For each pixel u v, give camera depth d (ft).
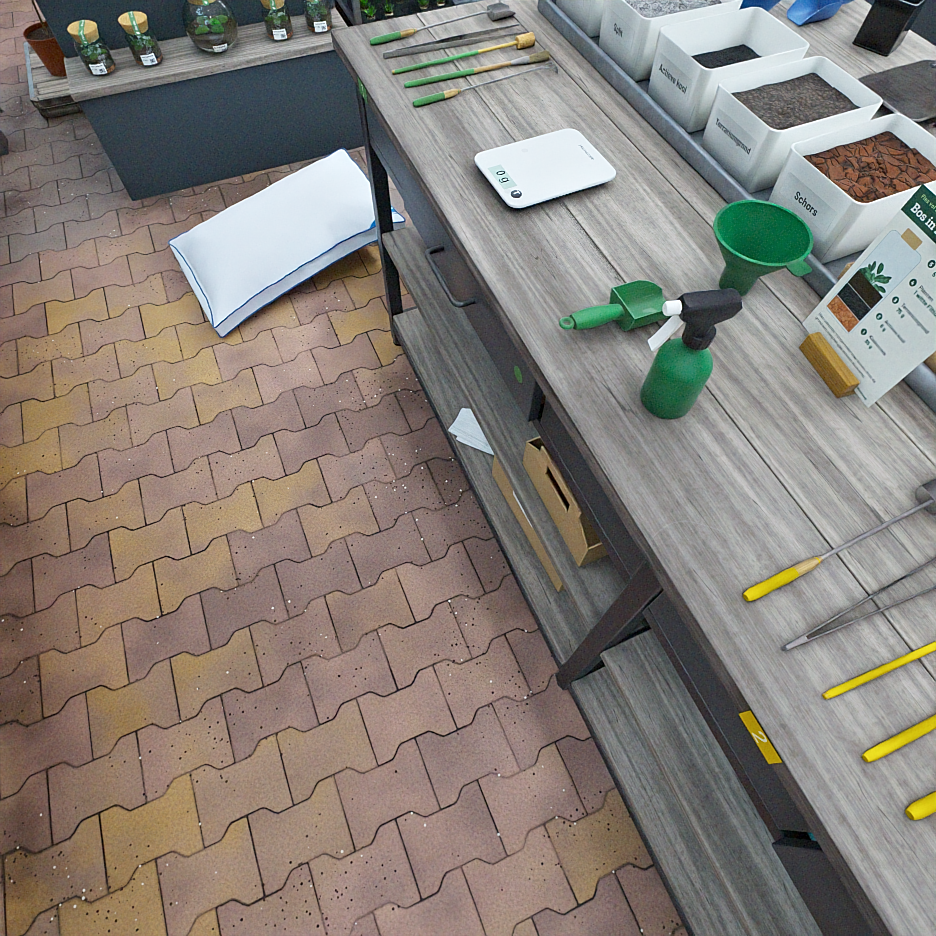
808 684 1.940
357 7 7.467
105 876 4.133
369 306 6.829
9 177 7.897
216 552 5.324
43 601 5.084
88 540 5.365
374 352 6.493
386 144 4.076
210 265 6.482
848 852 1.712
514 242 2.973
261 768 4.477
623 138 3.420
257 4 7.110
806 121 3.033
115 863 4.171
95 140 8.325
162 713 4.658
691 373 2.216
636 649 3.469
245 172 7.963
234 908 4.054
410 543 5.391
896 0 3.693
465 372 4.466
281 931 3.995
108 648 4.898
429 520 5.507
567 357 2.609
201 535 5.403
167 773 4.452
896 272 2.236
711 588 2.097
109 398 6.143
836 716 1.893
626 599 2.821
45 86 8.480
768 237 2.715
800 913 2.860
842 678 1.951
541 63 3.811
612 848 4.253
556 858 4.219
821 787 1.793
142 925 4.002
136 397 6.154
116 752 4.517
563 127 3.466
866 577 2.125
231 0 6.978
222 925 4.007
